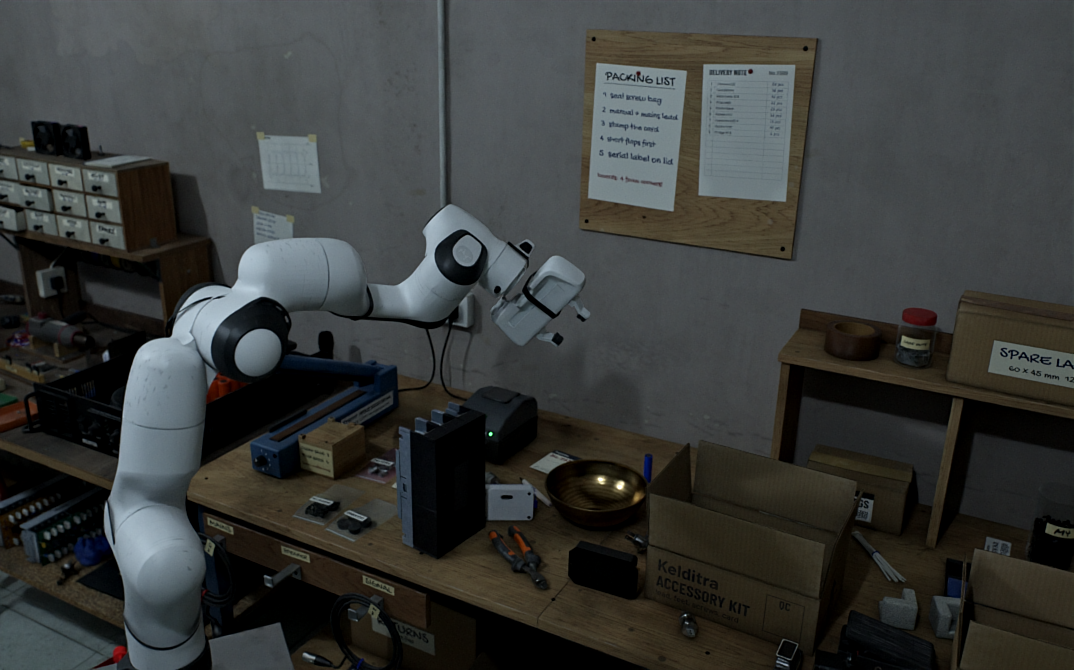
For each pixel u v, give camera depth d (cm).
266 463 207.9
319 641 255.2
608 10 207.0
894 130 185.8
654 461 220.1
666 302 221.0
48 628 290.1
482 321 248.8
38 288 313.0
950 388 175.3
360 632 250.7
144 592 124.5
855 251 196.4
